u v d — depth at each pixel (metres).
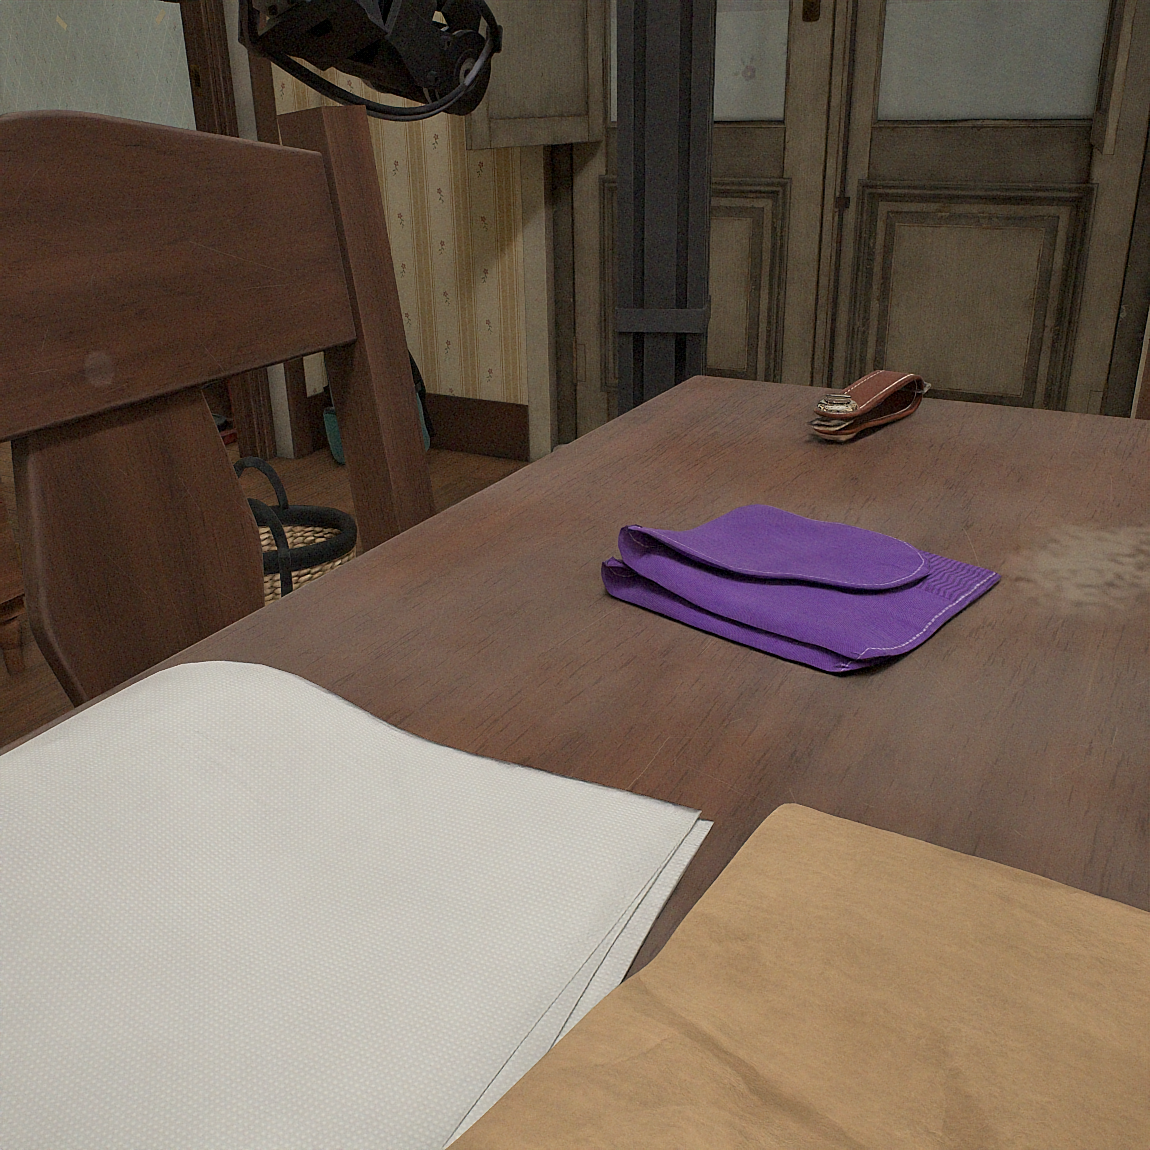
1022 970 0.227
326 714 0.329
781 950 0.242
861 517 0.509
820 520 0.506
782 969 0.239
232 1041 0.225
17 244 0.436
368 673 0.379
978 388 2.578
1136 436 0.618
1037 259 2.430
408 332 3.208
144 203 0.484
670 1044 0.217
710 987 0.240
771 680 0.370
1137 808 0.301
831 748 0.331
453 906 0.261
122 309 0.477
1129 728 0.339
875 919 0.242
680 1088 0.204
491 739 0.339
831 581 0.411
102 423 0.477
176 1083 0.215
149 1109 0.210
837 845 0.267
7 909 0.242
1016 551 0.469
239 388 3.156
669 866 0.279
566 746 0.335
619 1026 0.223
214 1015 0.231
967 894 0.247
